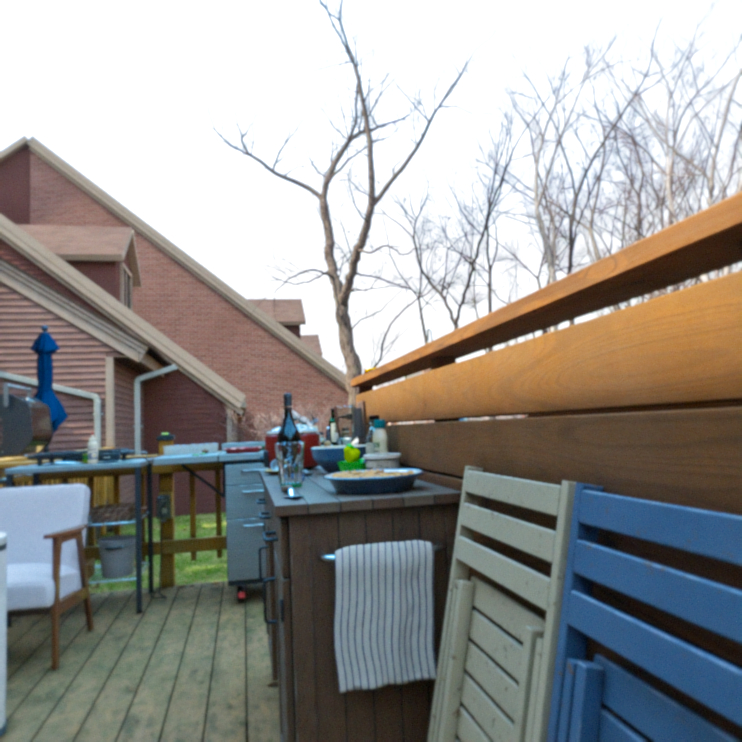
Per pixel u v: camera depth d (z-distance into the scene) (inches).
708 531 24.98
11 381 347.28
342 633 51.71
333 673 54.19
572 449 38.28
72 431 350.94
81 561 123.08
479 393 53.06
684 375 28.41
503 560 42.49
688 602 25.32
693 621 24.88
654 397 30.52
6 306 350.77
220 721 84.99
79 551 122.43
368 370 95.66
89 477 159.25
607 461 34.63
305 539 54.65
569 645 33.57
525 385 44.39
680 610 25.67
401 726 54.94
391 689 55.09
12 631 130.06
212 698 92.49
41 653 115.70
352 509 55.02
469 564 48.12
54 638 107.21
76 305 355.67
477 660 46.26
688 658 24.77
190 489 165.48
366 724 54.32
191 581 224.04
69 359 354.89
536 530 38.77
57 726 85.77
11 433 208.04
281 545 55.93
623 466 33.18
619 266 31.78
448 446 61.44
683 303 28.35
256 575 141.25
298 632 53.70
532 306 41.35
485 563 45.27
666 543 27.22
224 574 234.19
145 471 162.17
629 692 29.42
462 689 47.94
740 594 22.92
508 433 47.46
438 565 57.17
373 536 56.18
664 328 29.67
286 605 55.46
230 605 141.79
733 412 25.64
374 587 52.54
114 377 366.40
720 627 23.51
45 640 123.48
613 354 33.79
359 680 51.51
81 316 356.54
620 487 33.49
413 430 73.91
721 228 25.01
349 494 59.70
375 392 94.57
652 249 29.21
